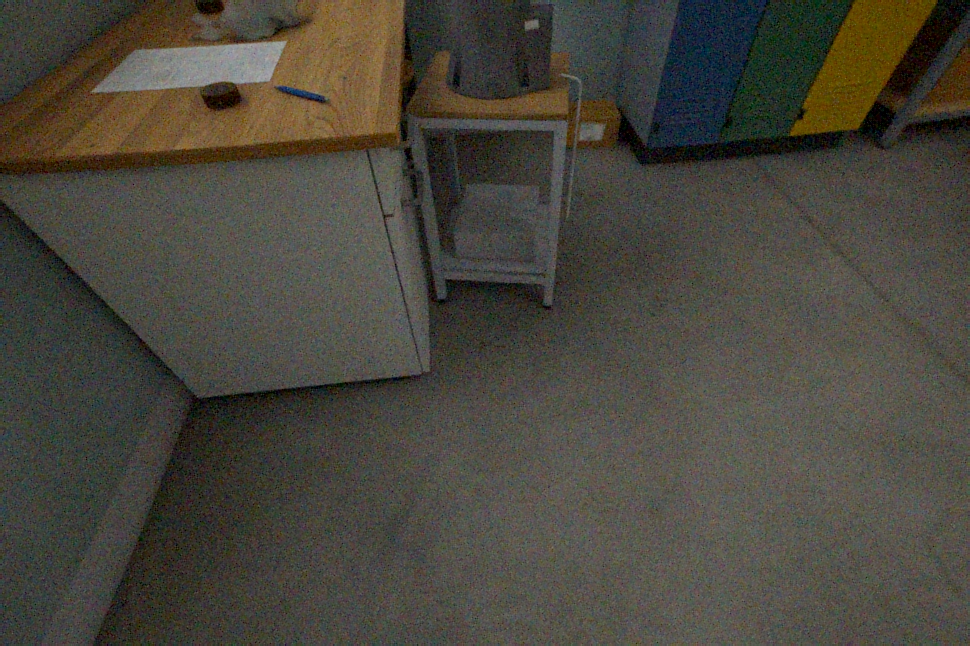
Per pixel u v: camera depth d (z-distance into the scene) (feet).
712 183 6.332
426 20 6.244
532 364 4.435
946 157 6.500
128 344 3.589
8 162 2.422
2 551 2.608
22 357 2.787
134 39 3.581
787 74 5.782
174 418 4.026
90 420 3.189
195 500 3.677
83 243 2.876
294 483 3.738
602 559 3.288
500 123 3.458
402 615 3.107
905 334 4.514
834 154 6.696
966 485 3.564
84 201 2.676
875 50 5.705
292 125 2.583
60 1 3.401
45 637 2.808
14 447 2.699
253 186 2.709
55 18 3.335
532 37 3.396
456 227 4.536
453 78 3.618
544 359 4.468
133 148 2.460
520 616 3.078
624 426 3.969
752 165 6.593
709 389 4.180
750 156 6.751
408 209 3.836
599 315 4.815
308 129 2.545
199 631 3.101
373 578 3.260
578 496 3.589
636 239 5.600
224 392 4.134
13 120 2.689
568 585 3.188
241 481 3.765
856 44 5.624
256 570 3.324
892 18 5.469
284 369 3.984
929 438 3.811
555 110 3.380
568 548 3.344
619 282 5.124
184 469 3.853
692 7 5.116
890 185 6.136
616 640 2.975
